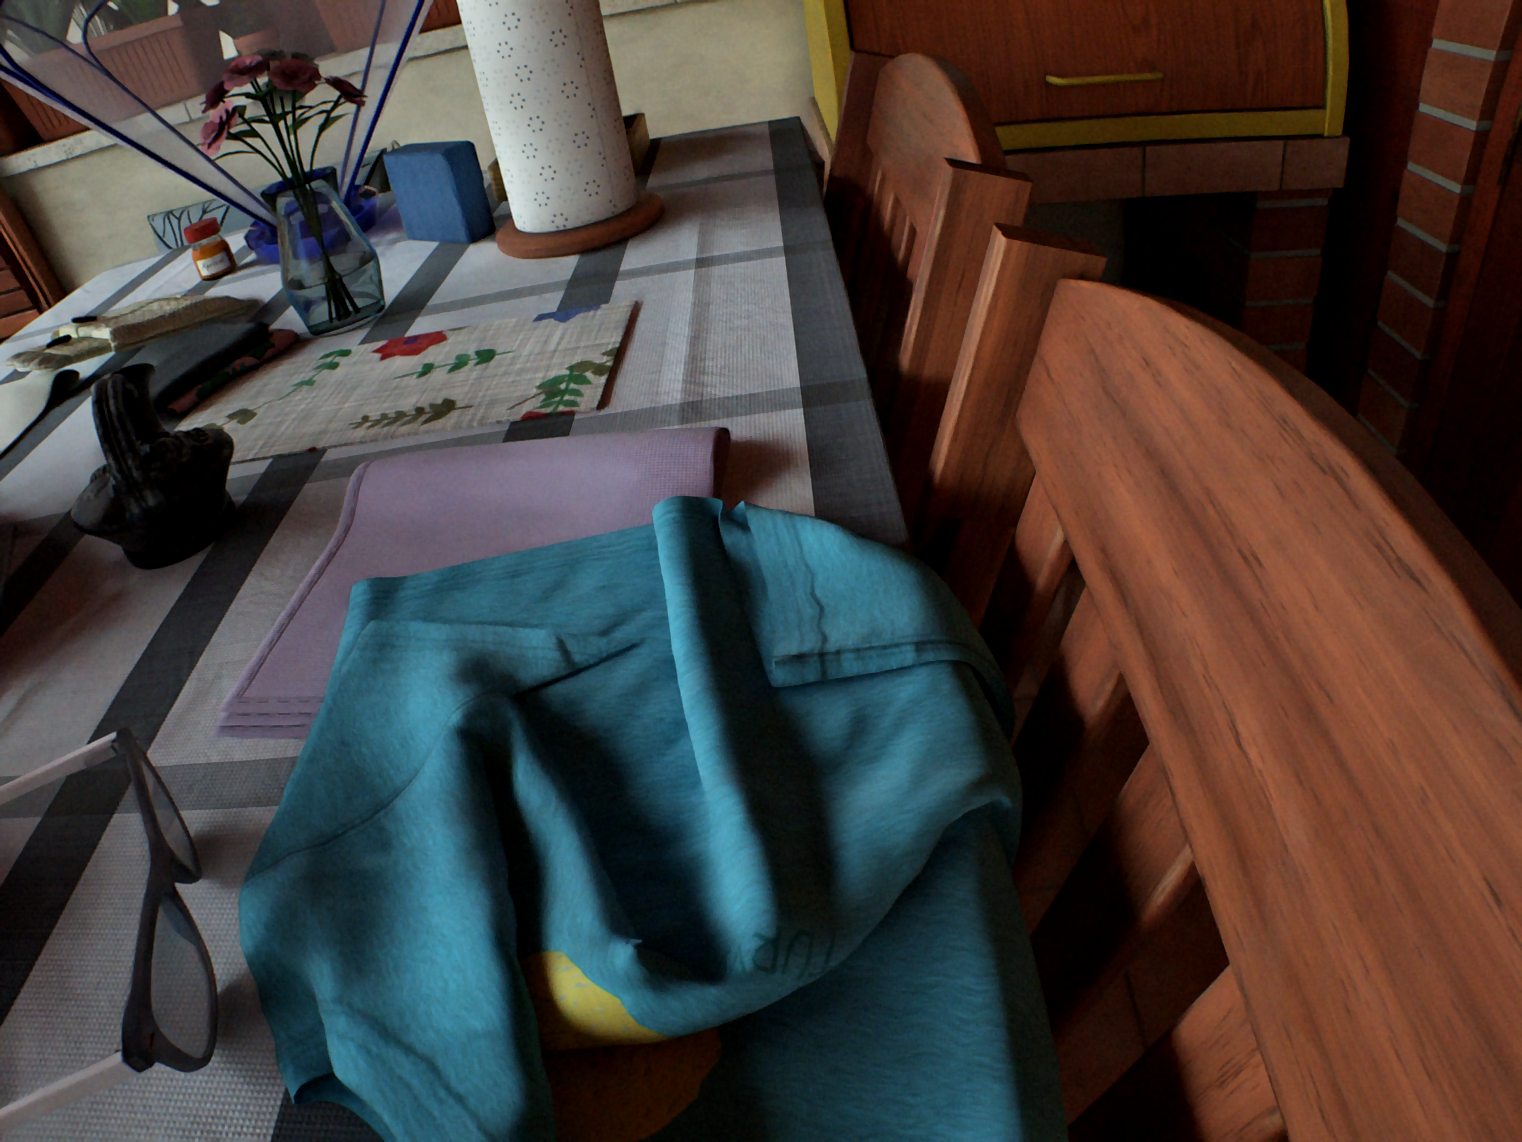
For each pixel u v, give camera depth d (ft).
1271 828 0.666
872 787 0.956
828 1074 0.744
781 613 1.197
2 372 2.797
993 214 1.536
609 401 1.760
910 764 0.973
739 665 1.126
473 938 0.796
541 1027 0.752
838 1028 0.776
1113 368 1.033
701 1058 0.771
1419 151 3.308
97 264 5.553
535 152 2.372
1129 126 3.582
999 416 1.365
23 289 5.440
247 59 1.893
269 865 0.977
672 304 2.095
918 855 0.863
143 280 3.372
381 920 0.866
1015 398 1.346
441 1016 0.739
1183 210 4.654
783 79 5.061
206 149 1.930
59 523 1.785
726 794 0.931
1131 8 3.391
